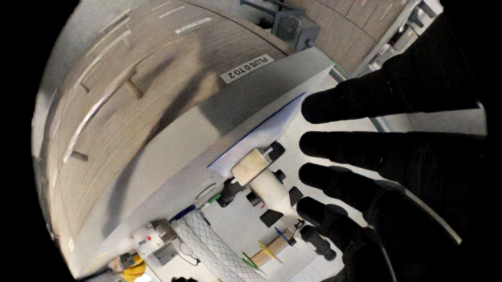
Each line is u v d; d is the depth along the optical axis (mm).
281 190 323
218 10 165
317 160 614
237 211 512
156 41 129
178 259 403
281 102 104
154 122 96
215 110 83
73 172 58
